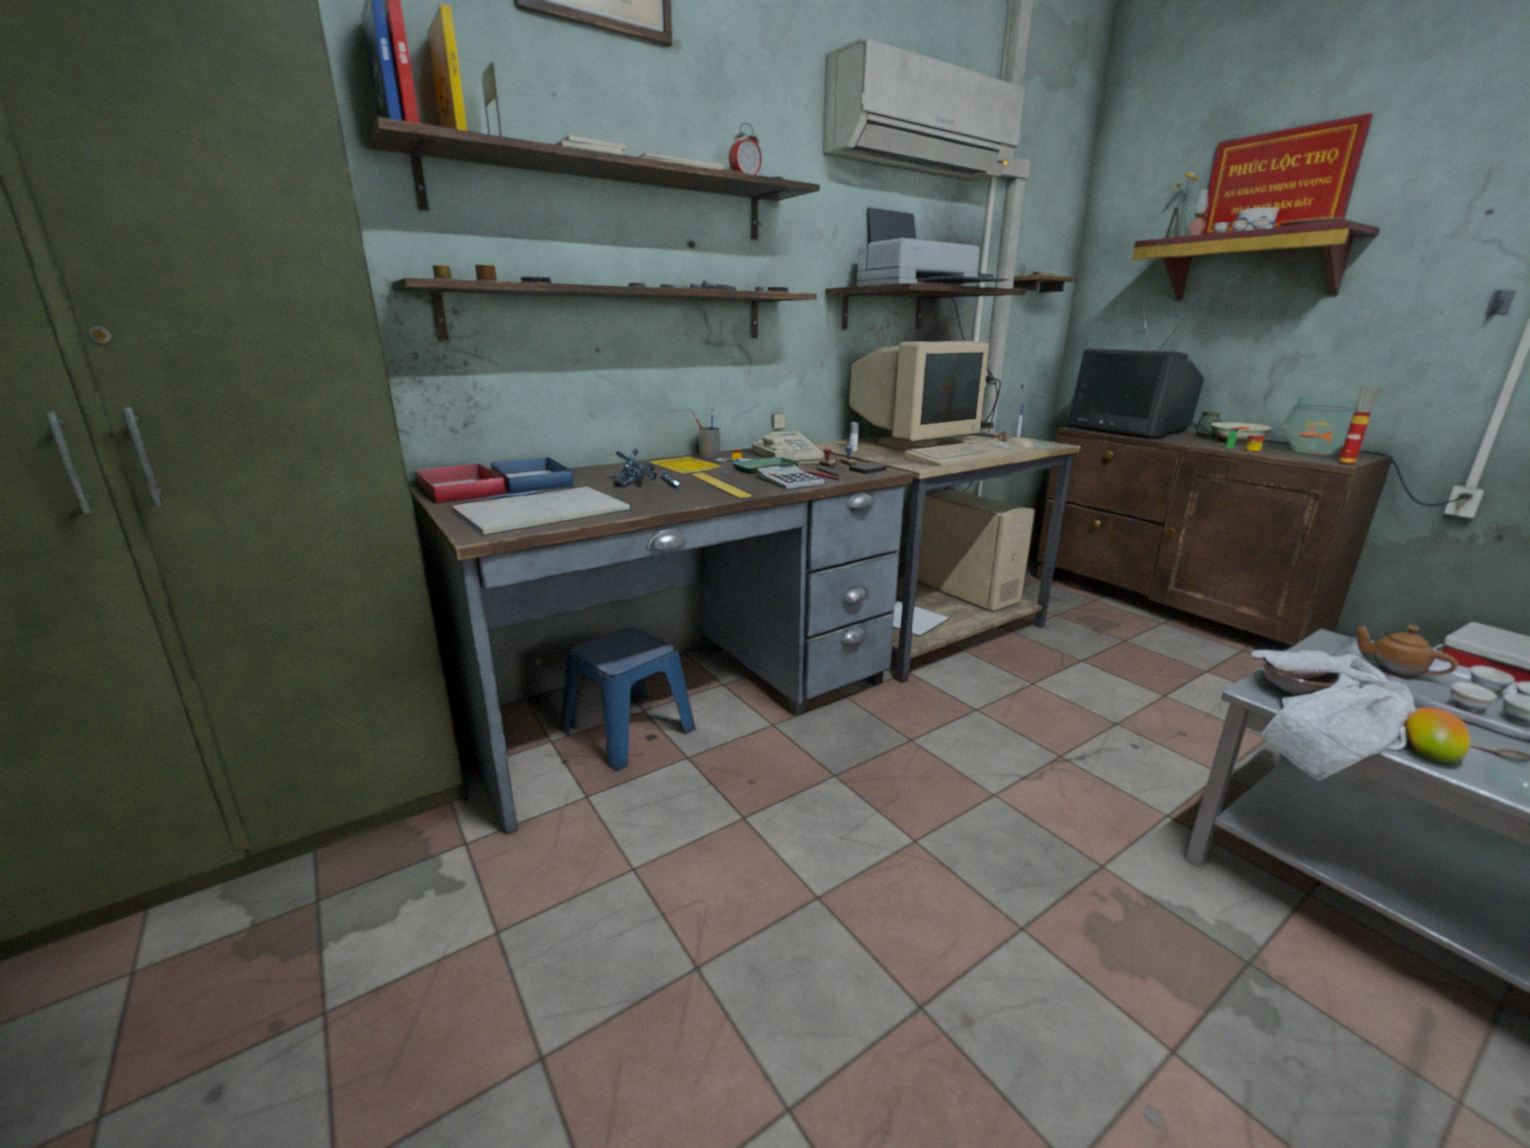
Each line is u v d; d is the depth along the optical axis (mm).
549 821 1660
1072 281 3206
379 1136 1014
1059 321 3239
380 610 1465
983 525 2584
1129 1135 1020
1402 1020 1191
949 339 2849
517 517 1486
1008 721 2090
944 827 1646
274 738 1419
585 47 1767
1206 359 2817
